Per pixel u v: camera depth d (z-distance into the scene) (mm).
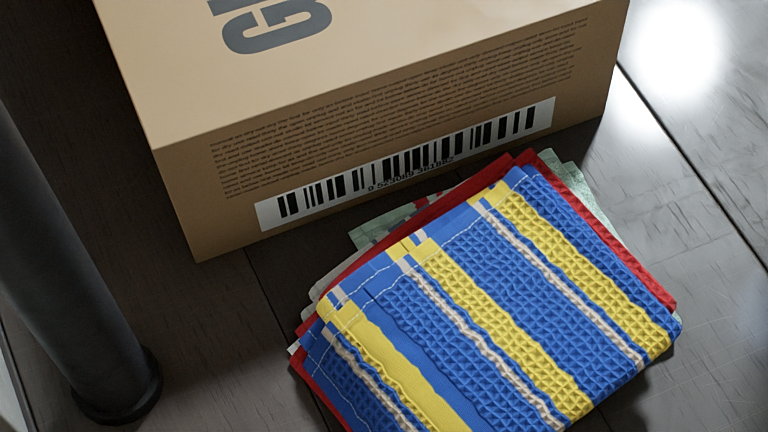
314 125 581
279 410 598
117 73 708
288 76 566
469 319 580
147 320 620
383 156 637
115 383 554
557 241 608
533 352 574
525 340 576
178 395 599
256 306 629
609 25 632
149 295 628
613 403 613
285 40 578
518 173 623
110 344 526
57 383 598
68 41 719
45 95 696
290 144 586
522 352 573
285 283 638
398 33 586
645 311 588
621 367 576
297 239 654
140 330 617
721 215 683
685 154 705
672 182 693
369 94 581
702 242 672
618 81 732
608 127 712
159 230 651
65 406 591
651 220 677
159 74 561
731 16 769
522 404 562
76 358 517
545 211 614
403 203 672
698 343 636
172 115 549
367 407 572
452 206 629
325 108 574
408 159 652
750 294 655
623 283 594
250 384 605
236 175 586
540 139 703
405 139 633
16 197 407
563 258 603
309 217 655
